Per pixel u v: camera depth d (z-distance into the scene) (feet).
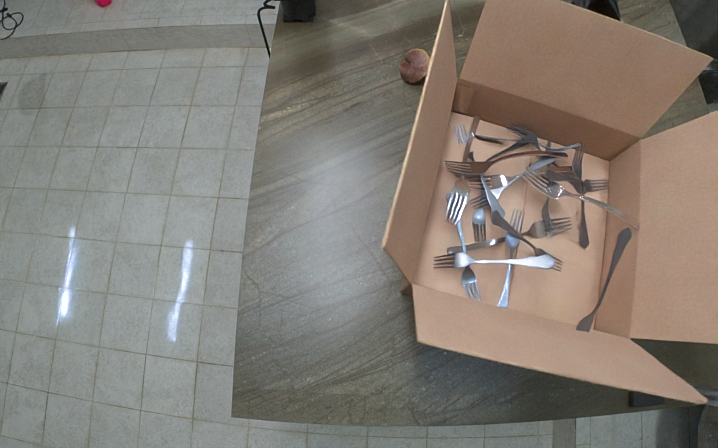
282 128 1.981
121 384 4.105
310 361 1.670
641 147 1.678
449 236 1.818
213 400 4.102
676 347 1.692
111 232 4.620
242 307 1.729
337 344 1.693
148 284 4.452
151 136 5.007
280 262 1.790
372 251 1.813
